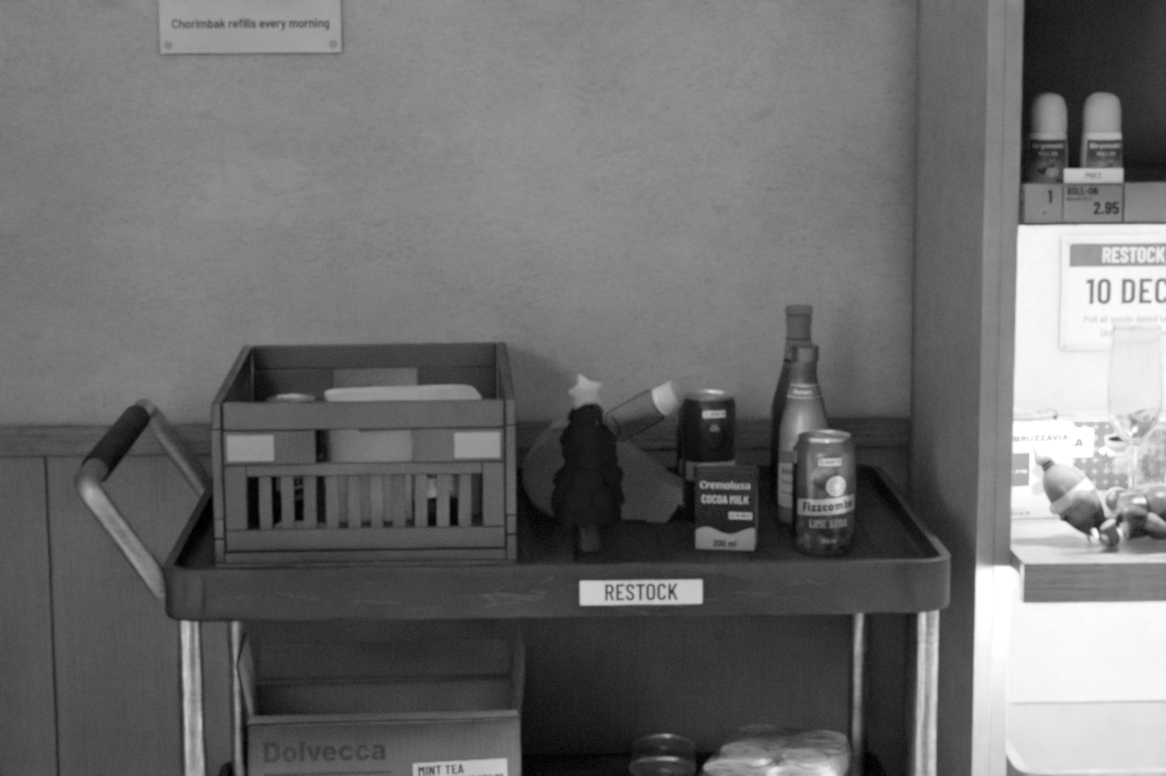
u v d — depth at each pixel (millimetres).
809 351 2731
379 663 2843
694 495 2734
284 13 2921
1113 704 2962
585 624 3049
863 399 3021
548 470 2779
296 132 2948
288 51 2928
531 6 2933
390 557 2523
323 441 2897
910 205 2985
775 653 3063
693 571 2484
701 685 3066
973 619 2634
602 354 3002
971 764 2653
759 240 2986
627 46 2944
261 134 2947
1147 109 2956
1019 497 2758
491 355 2889
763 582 2488
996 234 2560
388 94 2944
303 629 3039
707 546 2643
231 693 2970
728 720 3075
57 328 2976
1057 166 2606
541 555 2626
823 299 3000
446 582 2477
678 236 2982
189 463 2915
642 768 2827
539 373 3004
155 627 3033
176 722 3053
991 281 2568
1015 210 2557
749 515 2630
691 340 3003
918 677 2524
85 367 2985
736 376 3012
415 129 2952
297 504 2670
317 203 2962
